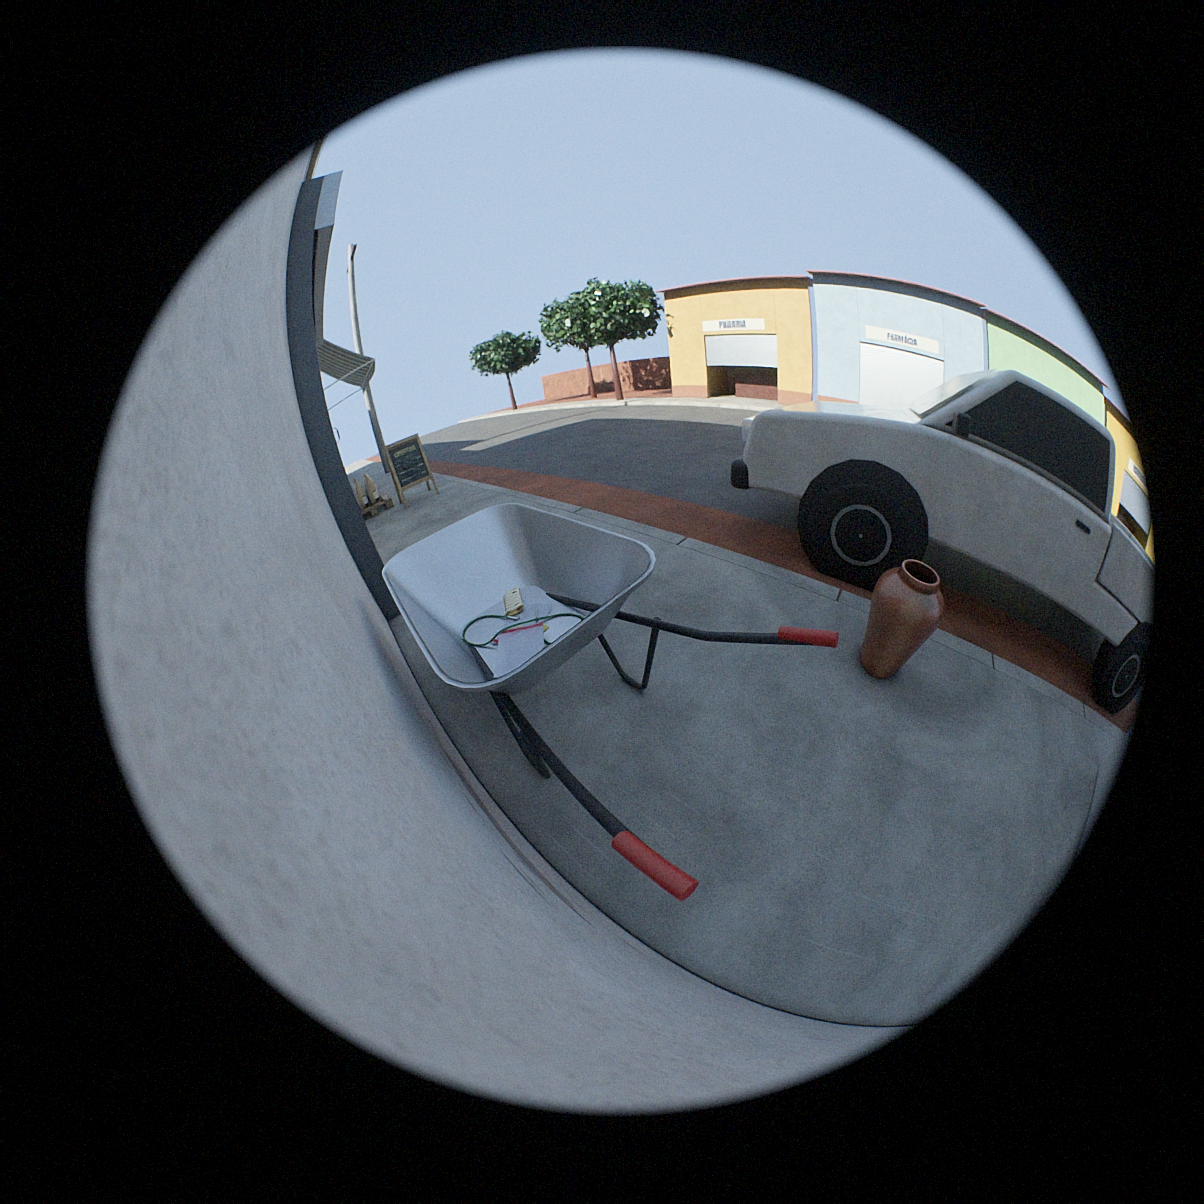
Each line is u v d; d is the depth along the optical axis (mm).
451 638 937
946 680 883
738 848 657
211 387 91
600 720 1077
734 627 1370
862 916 363
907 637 813
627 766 924
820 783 755
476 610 1098
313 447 1045
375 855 126
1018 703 611
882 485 1305
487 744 1015
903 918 287
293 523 397
